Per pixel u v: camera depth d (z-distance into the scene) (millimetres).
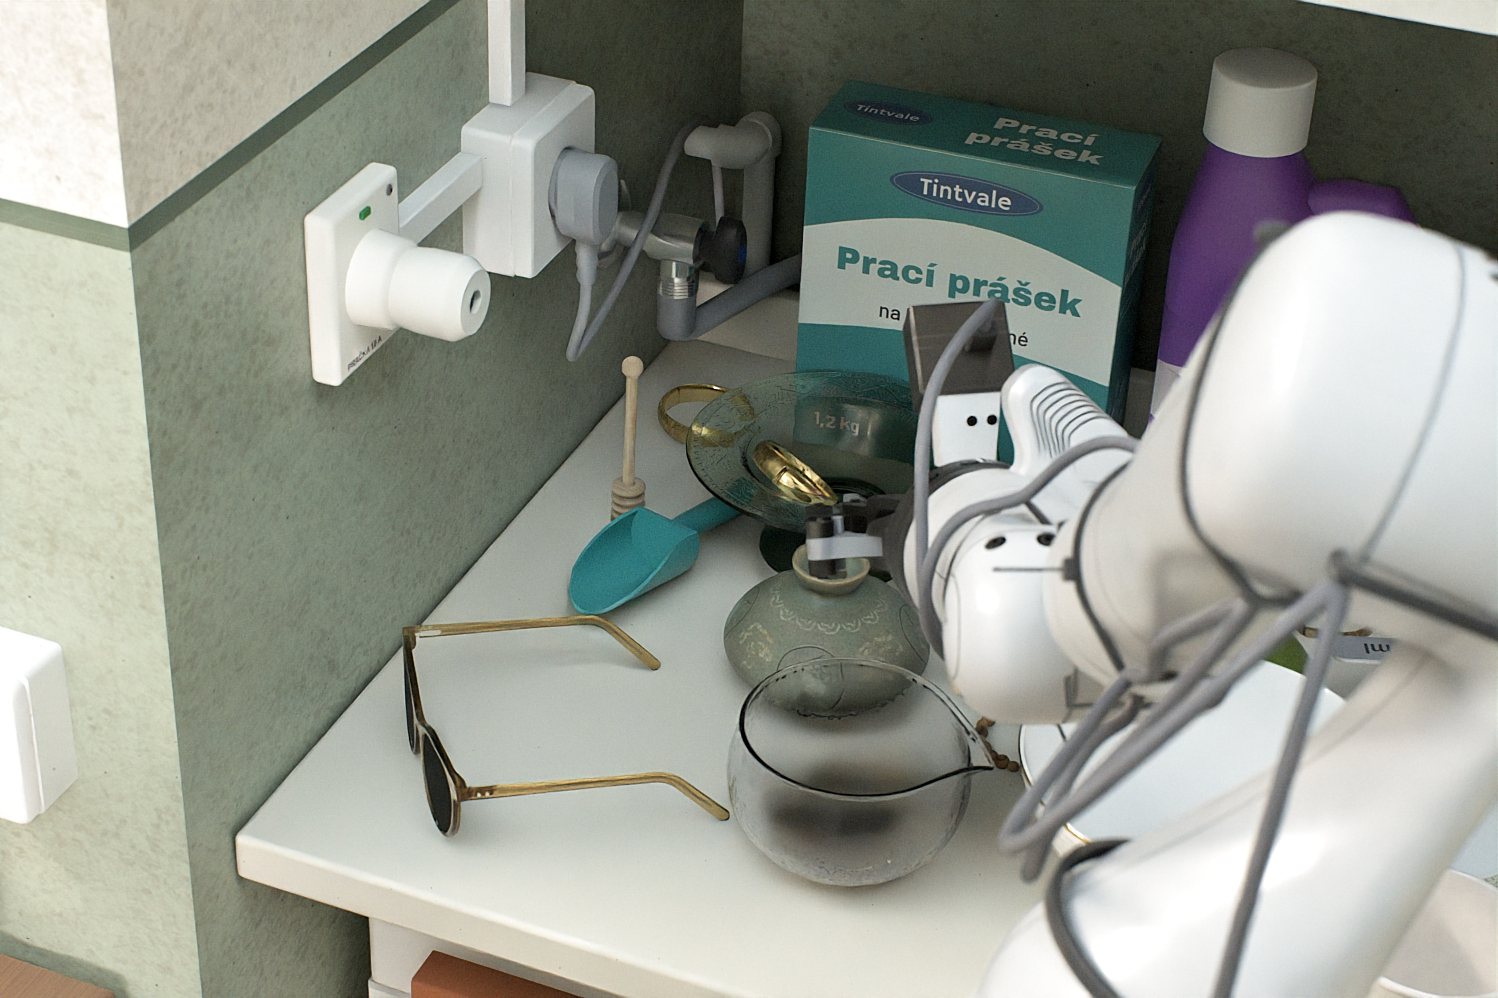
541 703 1420
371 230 1277
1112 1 1640
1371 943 653
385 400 1374
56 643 1248
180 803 1271
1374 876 646
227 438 1226
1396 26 1580
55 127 1091
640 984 1263
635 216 1589
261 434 1256
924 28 1698
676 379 1708
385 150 1307
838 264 1569
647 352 1724
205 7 1119
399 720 1403
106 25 1055
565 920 1278
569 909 1285
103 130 1082
